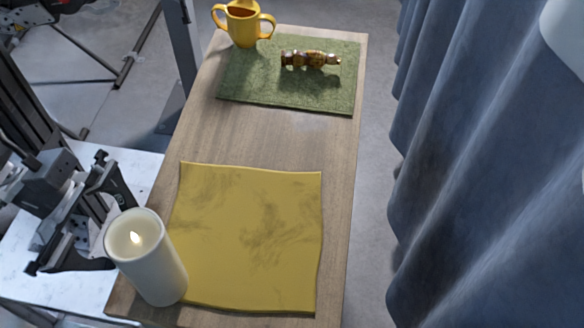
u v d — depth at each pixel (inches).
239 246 28.66
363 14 91.84
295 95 36.23
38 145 31.15
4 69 26.85
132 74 80.95
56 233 19.86
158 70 81.61
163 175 31.80
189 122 34.67
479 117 33.61
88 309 38.10
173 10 57.72
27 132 29.81
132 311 26.23
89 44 85.58
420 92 54.45
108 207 42.80
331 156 32.94
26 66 81.92
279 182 31.47
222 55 39.13
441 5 45.53
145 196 44.21
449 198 32.25
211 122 34.69
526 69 22.02
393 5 93.75
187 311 26.28
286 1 94.06
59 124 68.48
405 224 52.98
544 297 18.52
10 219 63.66
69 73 80.95
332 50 39.43
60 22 89.37
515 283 20.30
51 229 19.93
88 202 39.02
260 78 37.30
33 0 29.20
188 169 32.01
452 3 43.99
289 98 36.03
